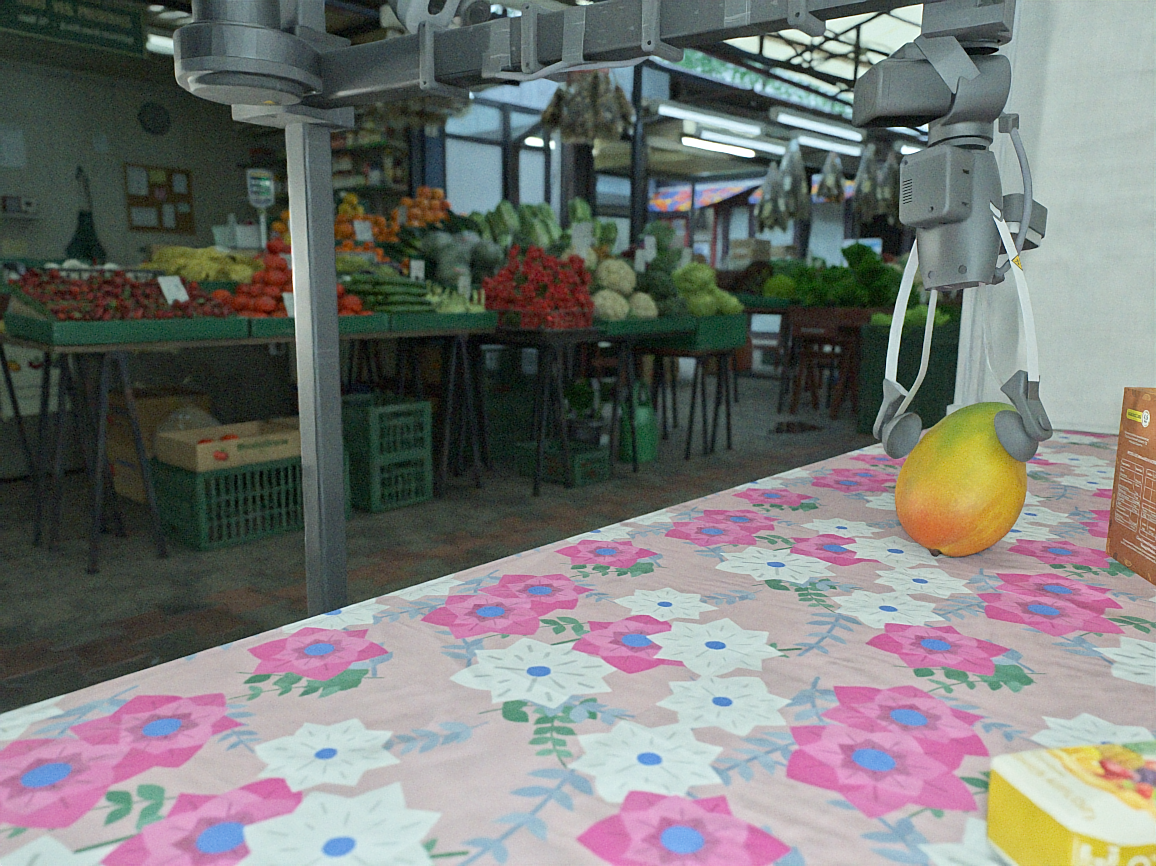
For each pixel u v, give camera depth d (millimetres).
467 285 4015
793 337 6393
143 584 2773
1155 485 619
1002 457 644
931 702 443
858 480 926
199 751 393
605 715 426
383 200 7015
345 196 5980
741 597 584
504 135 7004
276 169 7640
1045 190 1229
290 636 516
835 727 417
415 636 516
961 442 660
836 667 481
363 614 549
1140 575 636
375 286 3640
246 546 3160
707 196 13976
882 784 371
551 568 638
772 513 793
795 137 6528
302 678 463
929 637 523
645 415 4603
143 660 2232
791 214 6358
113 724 417
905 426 730
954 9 619
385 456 3599
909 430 732
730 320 4722
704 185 14356
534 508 3701
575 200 5926
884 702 442
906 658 494
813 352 6254
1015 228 696
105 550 3110
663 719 422
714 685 458
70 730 411
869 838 336
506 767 380
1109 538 682
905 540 715
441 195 6255
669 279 4308
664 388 5230
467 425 4682
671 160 10157
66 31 4216
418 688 452
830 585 609
